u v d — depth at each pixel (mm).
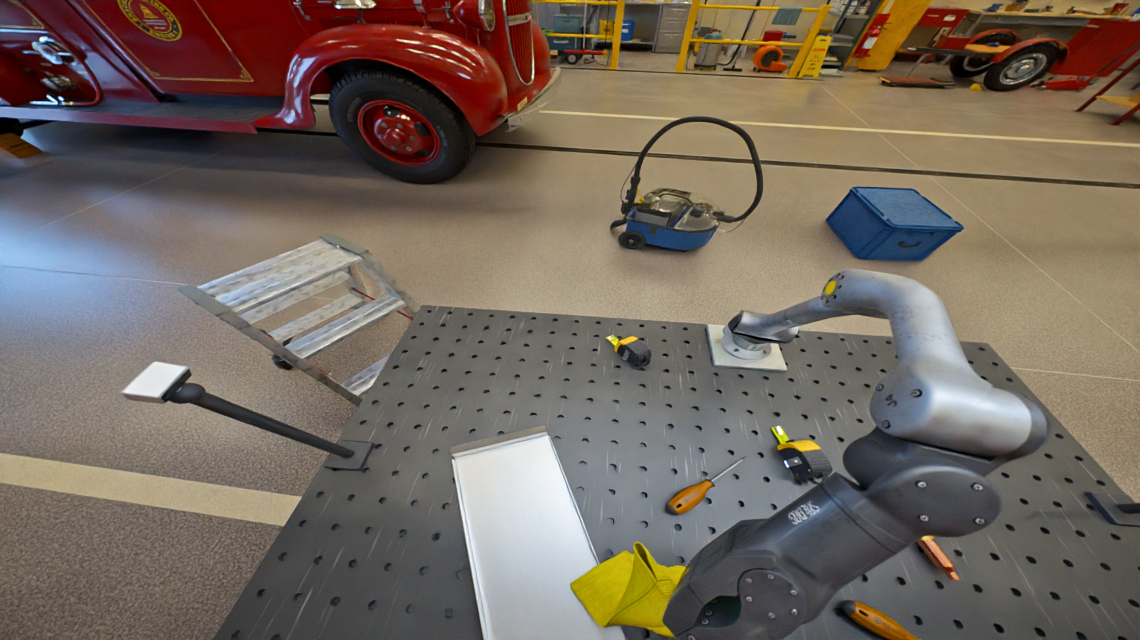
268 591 530
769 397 782
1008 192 3075
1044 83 5670
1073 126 4415
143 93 2858
